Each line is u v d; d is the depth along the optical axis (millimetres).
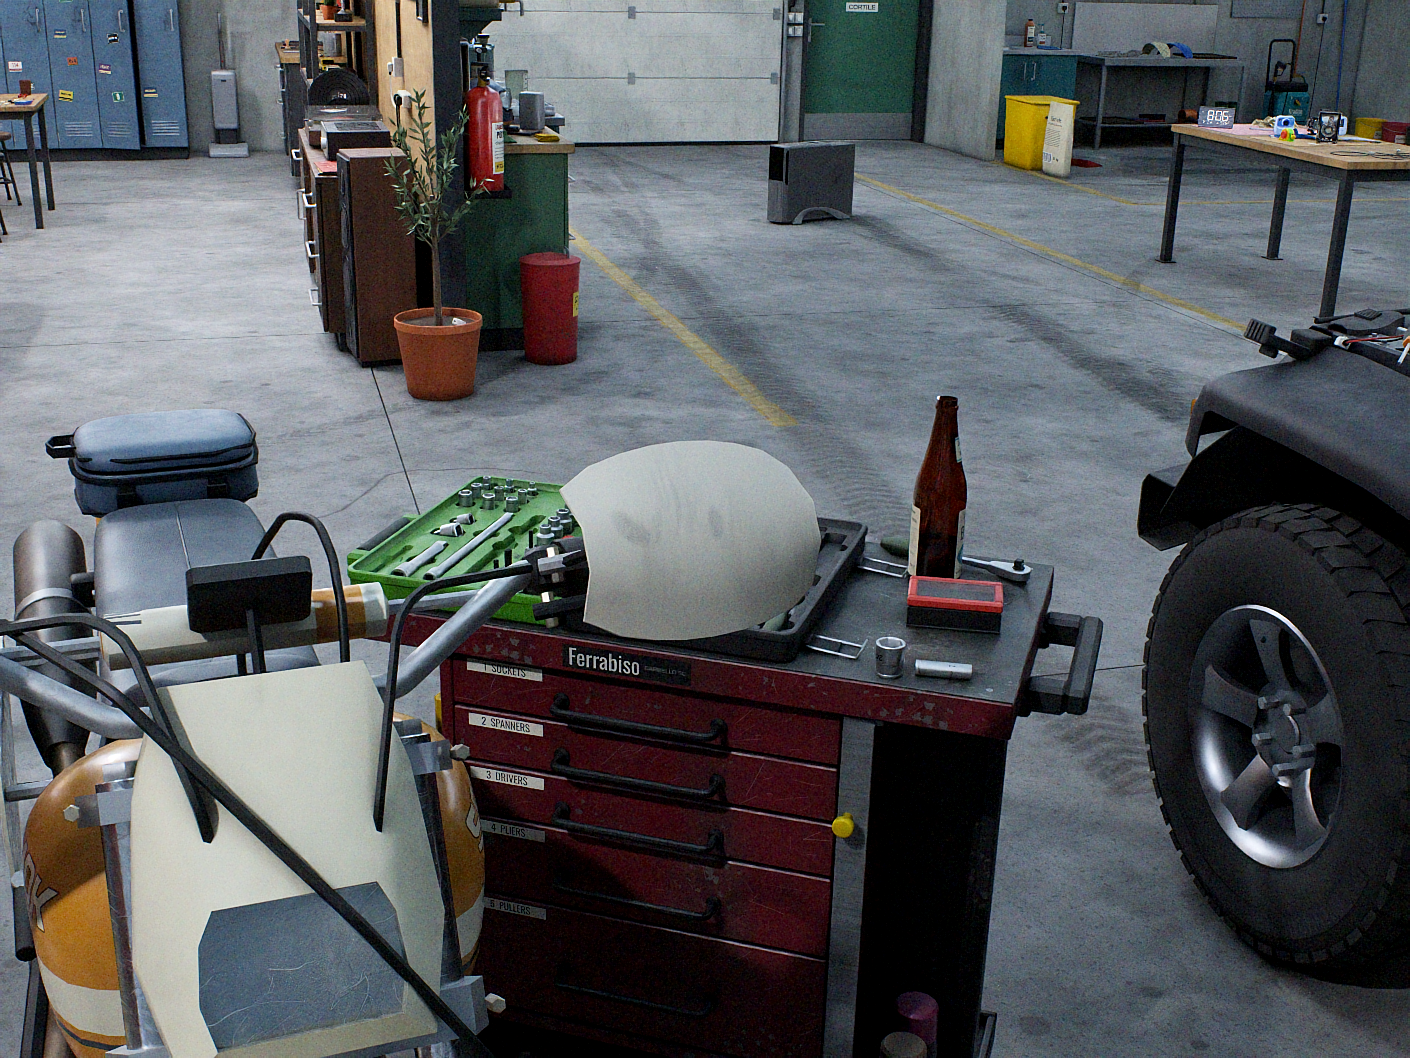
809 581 1321
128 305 7641
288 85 10845
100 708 1130
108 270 8413
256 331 7196
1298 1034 2671
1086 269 9020
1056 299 8229
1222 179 12764
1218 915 2966
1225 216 10968
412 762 1168
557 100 13540
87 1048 1234
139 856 1081
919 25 14373
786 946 1969
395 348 6648
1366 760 2509
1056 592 4491
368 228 6443
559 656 1906
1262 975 2825
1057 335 7465
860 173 12556
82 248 8978
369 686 1141
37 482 5184
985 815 2059
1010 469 5537
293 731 1112
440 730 2114
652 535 1207
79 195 10755
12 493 5079
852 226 10198
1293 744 2801
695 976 2025
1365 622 2505
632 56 13583
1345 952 2618
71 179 11434
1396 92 15055
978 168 13010
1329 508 2740
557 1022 2120
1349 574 2553
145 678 1080
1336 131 8266
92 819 1098
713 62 13787
